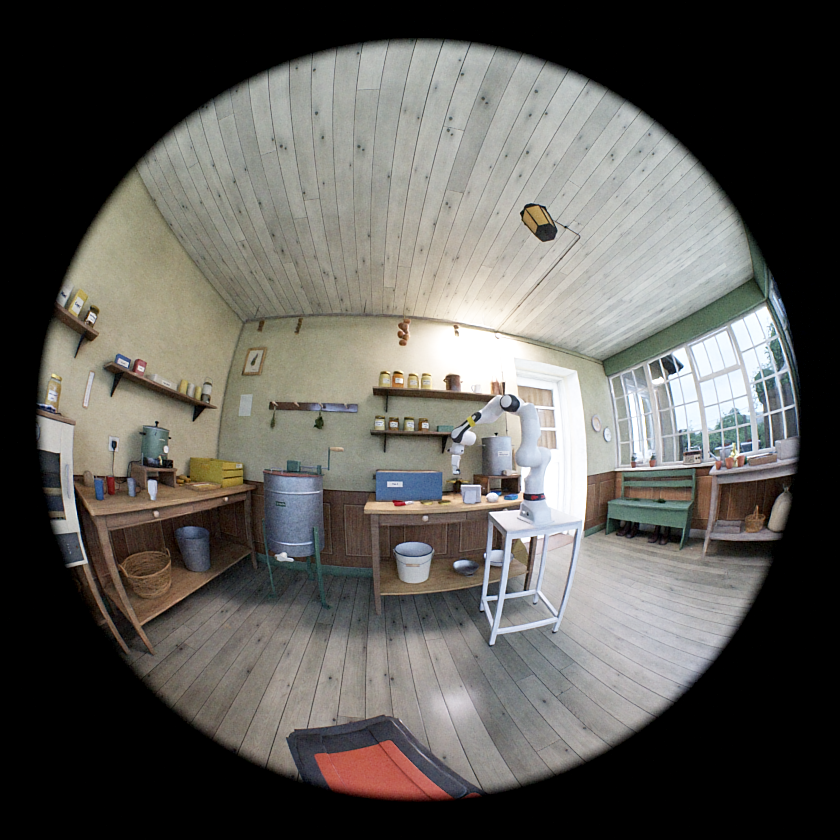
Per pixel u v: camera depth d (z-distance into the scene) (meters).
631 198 0.343
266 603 0.878
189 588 0.494
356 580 1.475
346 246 1.119
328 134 0.314
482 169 0.561
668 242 0.427
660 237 0.445
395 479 1.401
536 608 0.965
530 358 2.189
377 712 0.286
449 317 1.998
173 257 0.530
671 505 1.045
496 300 1.680
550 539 2.141
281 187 0.551
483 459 1.688
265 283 1.302
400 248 1.178
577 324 1.800
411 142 0.430
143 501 0.377
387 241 1.112
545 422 2.563
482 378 2.036
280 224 0.810
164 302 0.629
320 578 1.090
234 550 1.165
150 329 0.575
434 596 1.296
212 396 1.417
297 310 1.753
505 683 0.414
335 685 0.404
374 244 1.130
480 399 1.927
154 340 0.638
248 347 1.718
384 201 0.801
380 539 1.639
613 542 1.555
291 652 0.539
